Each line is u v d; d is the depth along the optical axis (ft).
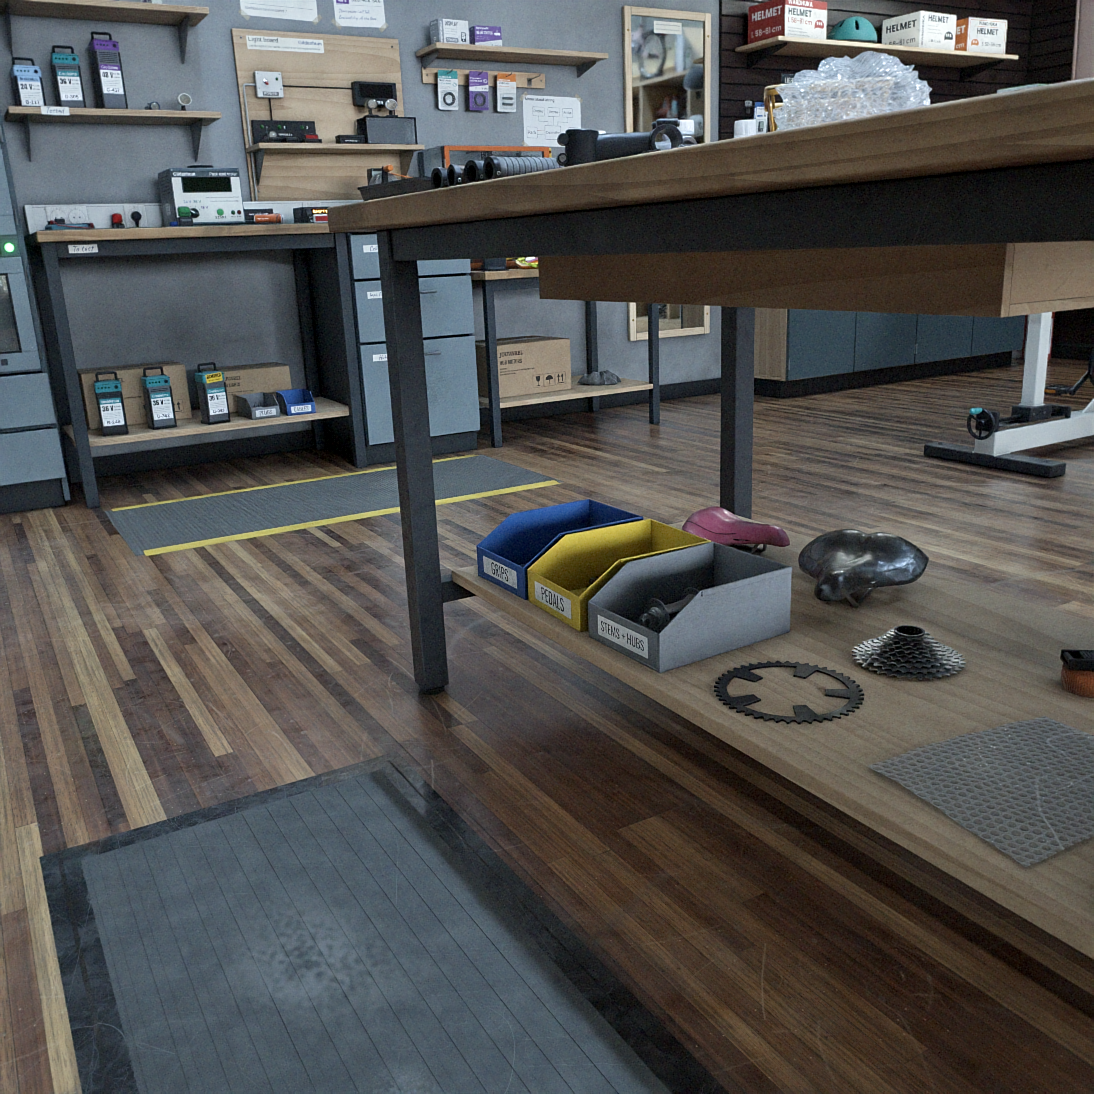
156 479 12.547
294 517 10.370
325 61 13.046
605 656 4.601
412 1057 3.333
